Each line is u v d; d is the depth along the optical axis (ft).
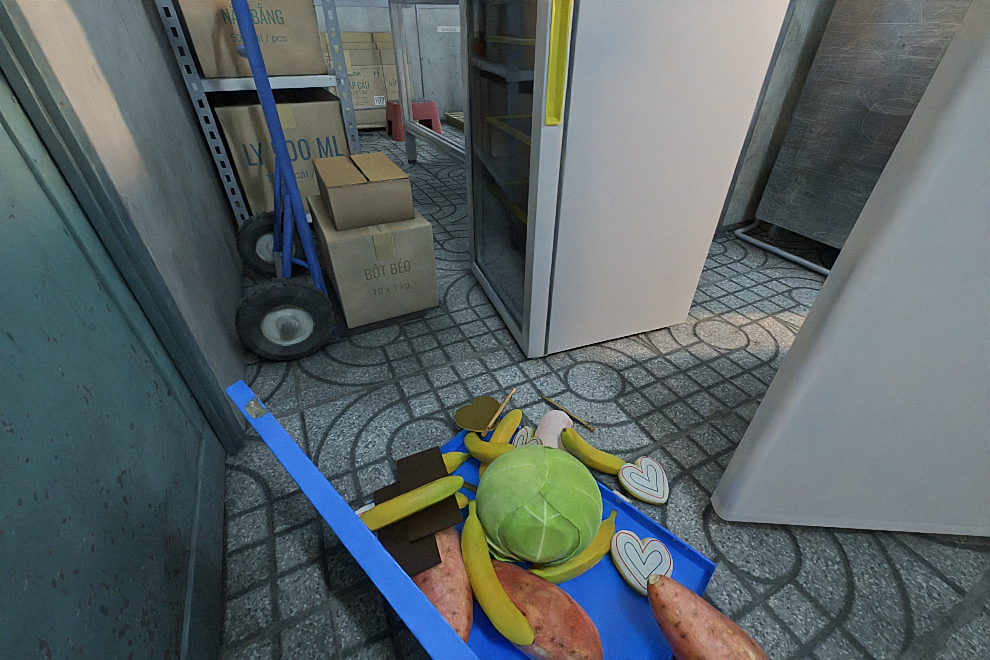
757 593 1.939
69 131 1.524
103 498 1.296
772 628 1.826
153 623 1.365
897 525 2.035
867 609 1.889
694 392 3.003
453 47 10.541
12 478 0.988
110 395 1.497
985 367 1.458
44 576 0.998
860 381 1.527
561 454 1.909
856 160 3.962
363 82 9.890
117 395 1.543
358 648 1.755
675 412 2.846
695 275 3.332
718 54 2.369
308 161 4.477
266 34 3.803
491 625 1.824
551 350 3.250
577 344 3.312
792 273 4.475
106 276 1.673
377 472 2.446
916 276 1.276
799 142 4.352
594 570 2.012
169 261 2.151
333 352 3.335
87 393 1.368
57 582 1.031
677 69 2.336
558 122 2.266
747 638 1.575
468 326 3.638
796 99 4.652
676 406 2.891
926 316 1.355
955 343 1.408
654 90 2.358
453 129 10.499
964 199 1.138
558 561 1.811
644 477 2.355
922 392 1.540
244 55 2.468
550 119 2.271
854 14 3.703
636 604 1.895
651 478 2.363
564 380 3.094
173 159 2.834
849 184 4.060
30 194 1.371
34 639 0.925
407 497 1.869
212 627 1.709
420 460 2.251
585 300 3.077
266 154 4.266
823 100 4.072
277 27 3.810
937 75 1.066
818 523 2.065
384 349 3.371
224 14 3.619
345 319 3.663
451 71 10.811
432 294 3.749
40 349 1.208
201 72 4.248
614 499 2.257
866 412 1.615
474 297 4.027
